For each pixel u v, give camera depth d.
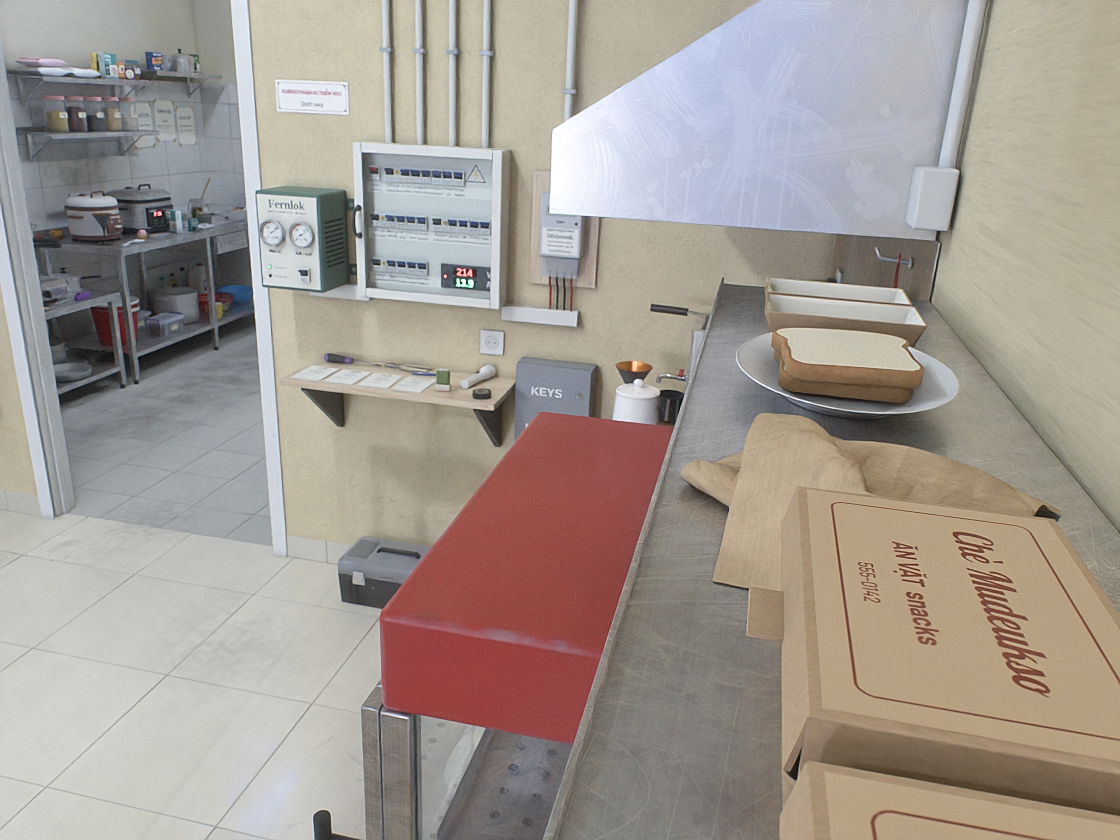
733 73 1.088
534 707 0.503
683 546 0.450
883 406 0.665
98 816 2.236
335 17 2.783
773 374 0.728
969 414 0.673
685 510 0.491
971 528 0.341
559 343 2.965
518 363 2.930
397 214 2.894
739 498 0.474
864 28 1.039
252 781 2.372
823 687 0.242
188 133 6.583
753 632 0.298
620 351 2.924
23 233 3.398
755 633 0.297
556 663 0.490
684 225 2.743
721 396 0.690
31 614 3.070
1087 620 0.281
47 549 3.501
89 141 5.640
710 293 2.793
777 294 0.935
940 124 1.054
